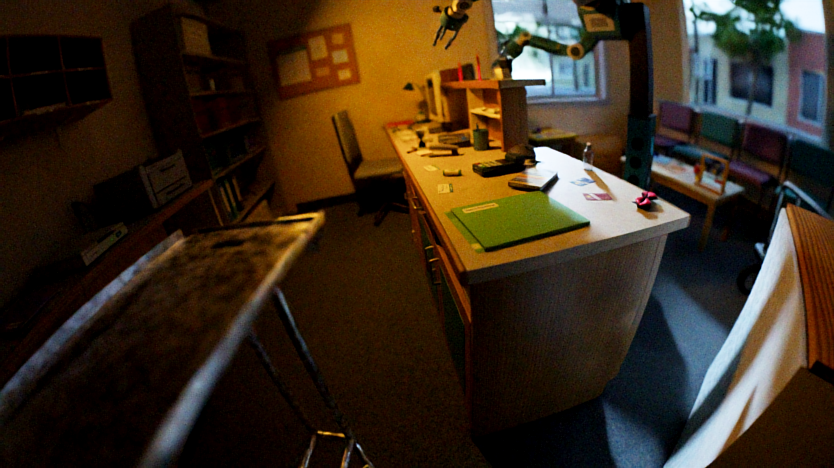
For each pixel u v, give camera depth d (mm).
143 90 1479
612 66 2789
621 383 939
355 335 1500
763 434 198
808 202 537
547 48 1425
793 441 136
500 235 673
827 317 155
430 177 1163
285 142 2937
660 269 1442
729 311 993
